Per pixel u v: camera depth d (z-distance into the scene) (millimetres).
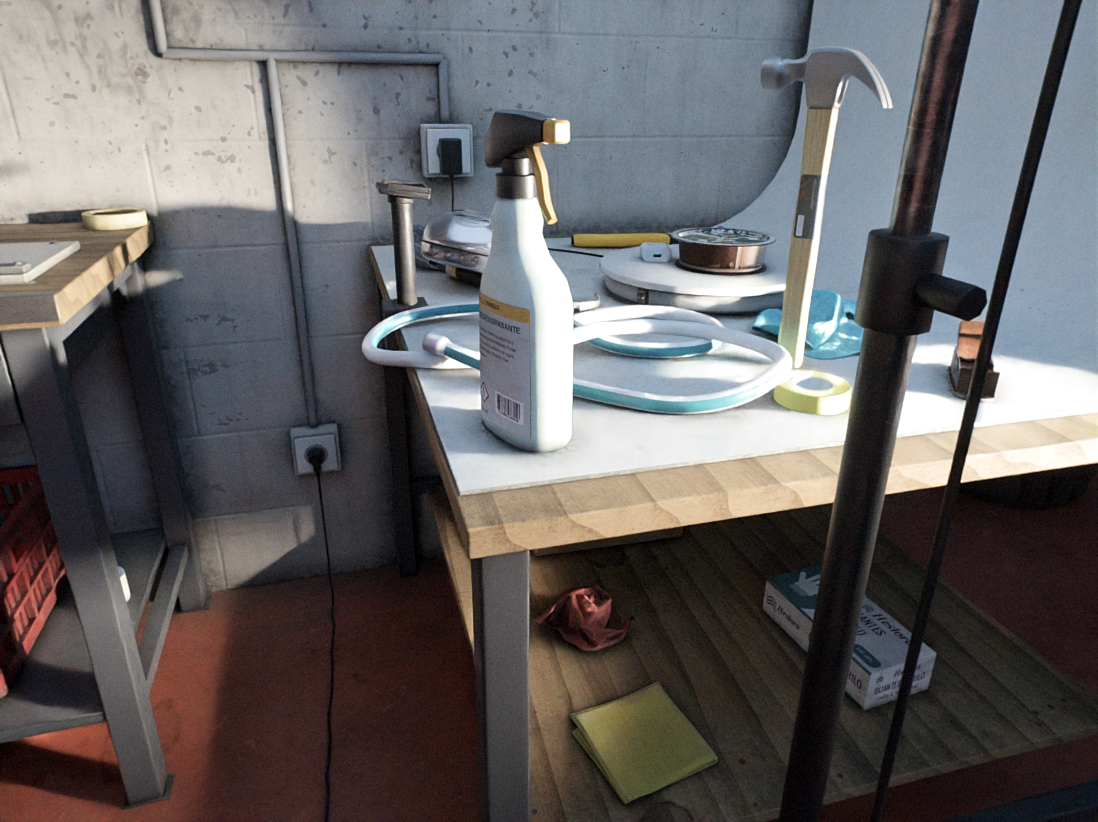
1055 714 1072
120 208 1388
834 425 700
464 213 1141
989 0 1167
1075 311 943
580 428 690
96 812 1214
